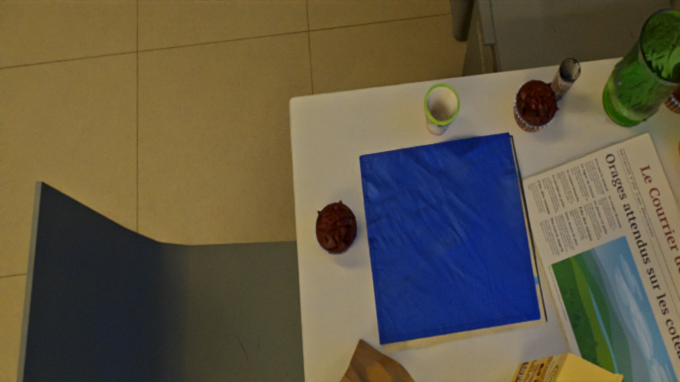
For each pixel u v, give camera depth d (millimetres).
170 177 1685
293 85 1732
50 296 833
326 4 1784
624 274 840
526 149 894
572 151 891
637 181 868
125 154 1704
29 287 794
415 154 895
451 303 846
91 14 1805
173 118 1723
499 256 858
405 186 885
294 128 914
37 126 1733
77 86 1755
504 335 837
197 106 1728
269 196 1662
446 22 1757
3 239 1663
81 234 916
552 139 896
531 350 831
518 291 846
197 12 1794
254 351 1127
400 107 916
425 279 854
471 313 842
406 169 891
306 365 838
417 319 843
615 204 862
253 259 1165
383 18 1767
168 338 1125
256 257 1166
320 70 1739
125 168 1695
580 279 841
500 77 920
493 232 866
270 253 1165
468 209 874
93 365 932
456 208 875
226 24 1782
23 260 1648
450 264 858
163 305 1132
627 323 826
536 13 1151
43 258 822
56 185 1692
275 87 1732
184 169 1688
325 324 849
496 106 910
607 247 849
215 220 1653
